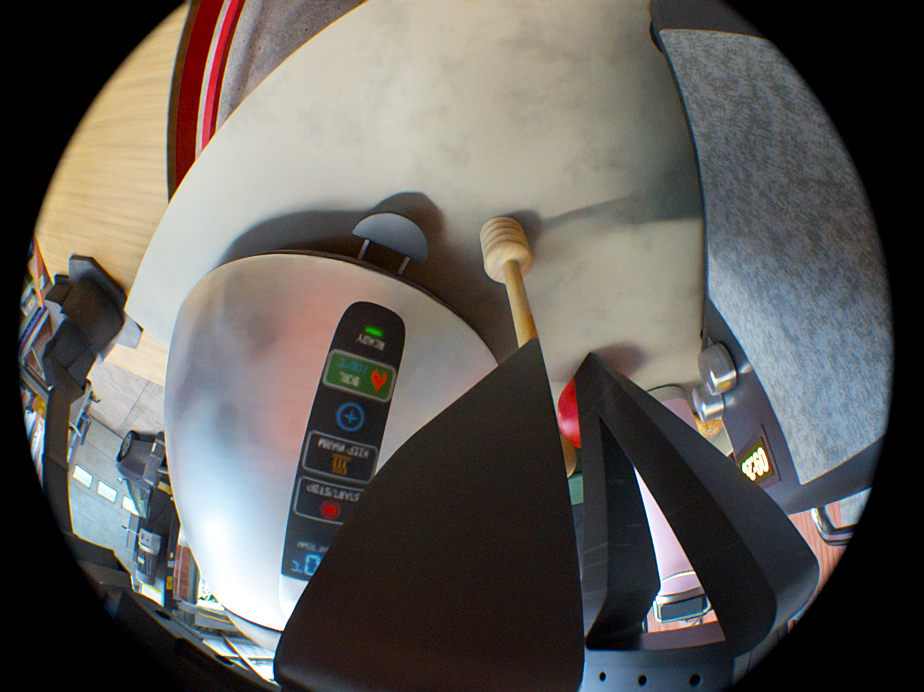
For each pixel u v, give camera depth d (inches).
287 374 3.57
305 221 4.95
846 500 3.22
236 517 2.92
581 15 2.24
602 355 8.20
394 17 2.40
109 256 8.00
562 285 6.29
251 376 3.44
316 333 3.84
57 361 5.76
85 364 8.43
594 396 2.78
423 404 4.42
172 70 3.51
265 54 19.44
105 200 5.84
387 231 4.56
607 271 5.96
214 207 4.36
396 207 4.90
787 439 2.63
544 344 7.78
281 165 4.04
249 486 3.06
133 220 7.18
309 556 3.06
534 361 2.40
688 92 2.07
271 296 3.84
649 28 2.11
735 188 2.38
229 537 2.84
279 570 2.90
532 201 4.84
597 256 5.68
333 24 2.34
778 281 2.26
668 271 5.85
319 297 4.01
